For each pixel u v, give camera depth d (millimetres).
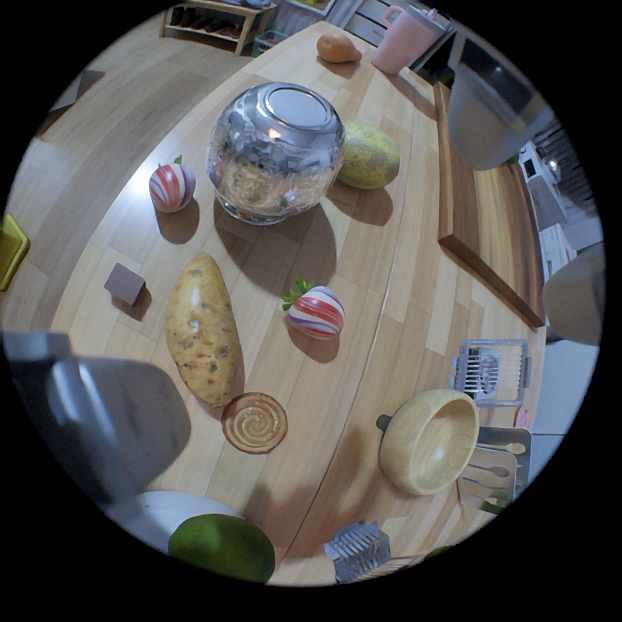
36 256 798
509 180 479
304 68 340
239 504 180
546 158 1143
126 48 1175
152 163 223
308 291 221
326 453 222
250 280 236
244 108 147
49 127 878
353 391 246
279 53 333
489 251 344
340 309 217
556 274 51
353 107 350
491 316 359
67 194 911
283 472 203
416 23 282
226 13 1331
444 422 267
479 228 346
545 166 1163
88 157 981
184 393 193
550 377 883
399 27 312
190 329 163
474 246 328
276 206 191
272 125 147
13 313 688
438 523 243
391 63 401
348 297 267
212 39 1475
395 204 324
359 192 305
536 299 400
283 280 247
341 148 174
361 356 258
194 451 182
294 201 190
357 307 268
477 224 346
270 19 1385
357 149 237
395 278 295
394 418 242
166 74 1251
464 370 299
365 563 190
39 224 823
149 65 1219
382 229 305
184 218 225
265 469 199
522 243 418
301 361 235
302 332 242
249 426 200
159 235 214
